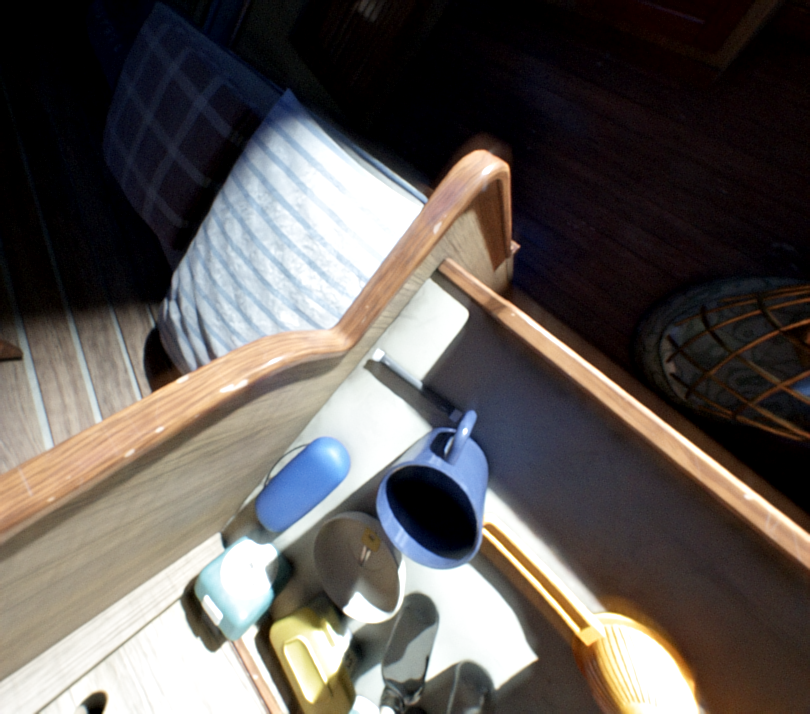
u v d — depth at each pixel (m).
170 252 0.634
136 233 0.690
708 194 0.815
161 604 0.343
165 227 0.508
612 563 0.231
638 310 0.888
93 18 0.701
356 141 0.601
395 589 0.296
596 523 0.234
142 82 0.486
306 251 0.342
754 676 0.199
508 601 0.265
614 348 0.917
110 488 0.162
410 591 0.307
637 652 0.207
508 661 0.267
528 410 0.253
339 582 0.320
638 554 0.224
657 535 0.218
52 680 0.265
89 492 0.152
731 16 0.645
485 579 0.273
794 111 0.742
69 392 0.481
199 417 0.166
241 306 0.379
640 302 0.886
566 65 0.946
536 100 0.985
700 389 0.702
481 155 0.215
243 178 0.387
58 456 0.138
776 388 0.456
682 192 0.837
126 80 0.519
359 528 0.325
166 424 0.154
